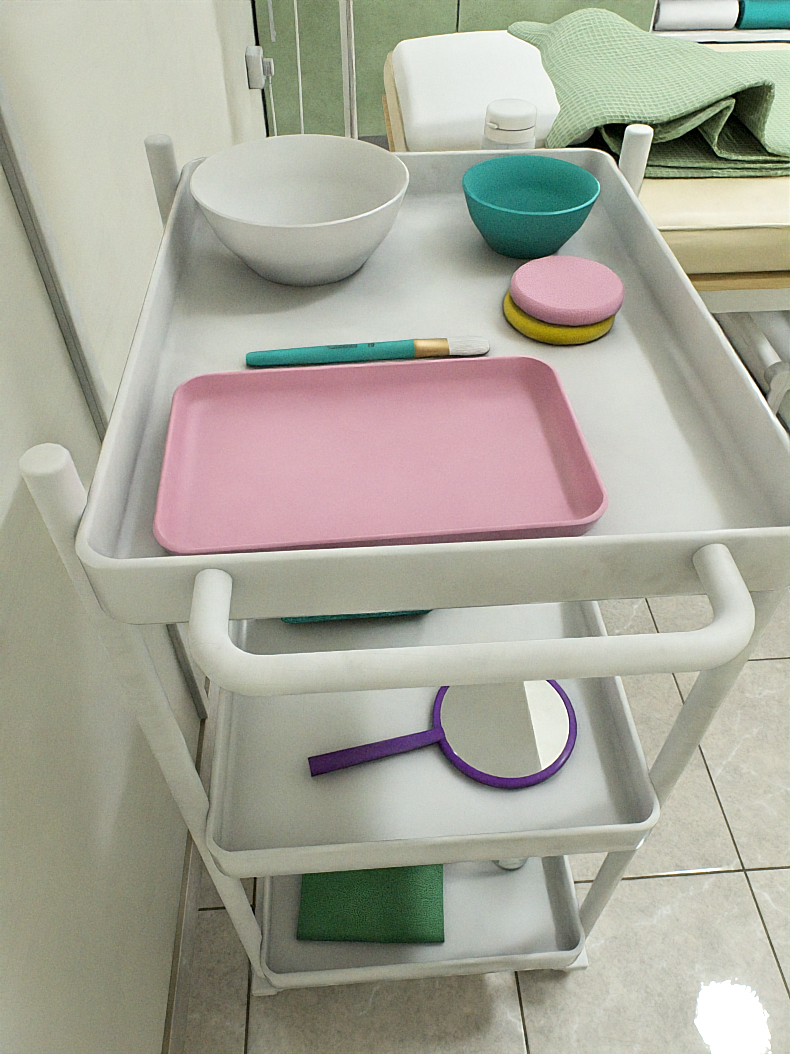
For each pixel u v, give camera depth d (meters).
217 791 0.600
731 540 0.345
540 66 1.053
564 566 0.350
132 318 0.885
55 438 0.641
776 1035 0.943
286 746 0.663
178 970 0.920
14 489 0.560
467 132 0.971
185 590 0.343
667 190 0.950
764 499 0.406
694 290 0.485
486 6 2.343
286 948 0.849
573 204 0.597
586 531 0.384
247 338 0.512
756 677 1.286
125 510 0.397
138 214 0.932
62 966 0.605
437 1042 0.936
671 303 0.512
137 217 0.927
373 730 0.673
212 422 0.448
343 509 0.401
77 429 0.692
